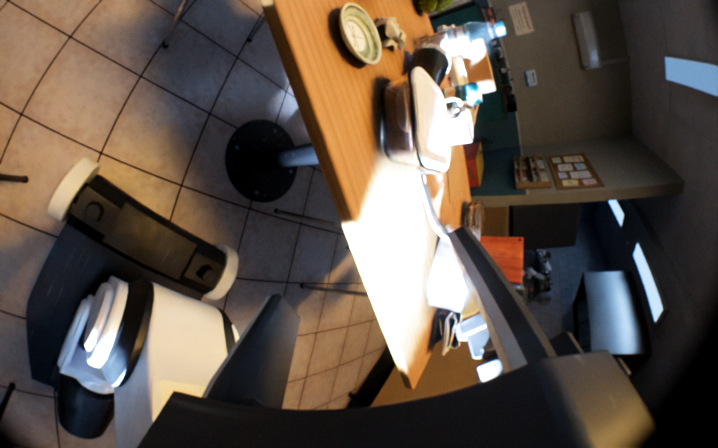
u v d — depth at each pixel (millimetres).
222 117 911
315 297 1163
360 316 1427
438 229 451
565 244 2116
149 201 678
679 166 967
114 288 200
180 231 595
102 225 425
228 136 924
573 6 2060
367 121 327
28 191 391
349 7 295
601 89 2203
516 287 1758
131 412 103
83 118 536
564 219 2062
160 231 547
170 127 755
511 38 2898
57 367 252
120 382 132
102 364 136
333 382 1173
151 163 697
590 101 2385
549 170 2468
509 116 3391
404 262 376
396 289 351
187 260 588
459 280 382
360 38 325
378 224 323
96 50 560
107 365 135
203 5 859
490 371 203
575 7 2046
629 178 1488
